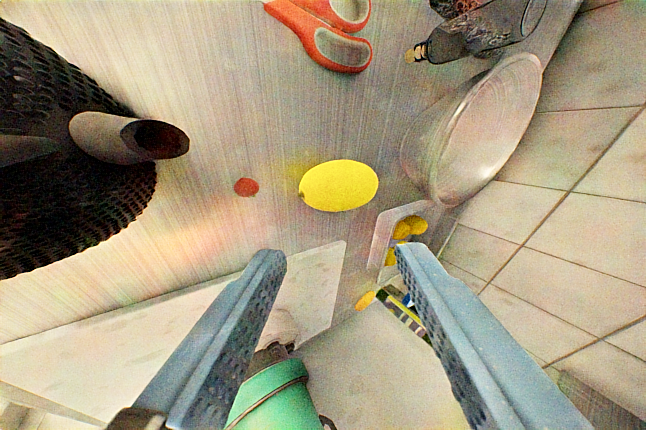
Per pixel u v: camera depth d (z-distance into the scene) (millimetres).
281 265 82
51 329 159
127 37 106
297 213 238
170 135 71
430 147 200
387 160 278
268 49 141
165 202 156
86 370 179
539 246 332
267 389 198
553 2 244
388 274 423
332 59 158
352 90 193
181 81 126
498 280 399
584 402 304
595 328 304
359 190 173
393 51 196
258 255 78
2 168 54
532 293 358
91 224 82
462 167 339
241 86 144
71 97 68
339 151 224
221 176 169
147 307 180
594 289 293
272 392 197
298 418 186
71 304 157
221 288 216
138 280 176
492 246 391
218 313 51
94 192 76
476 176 330
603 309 291
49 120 61
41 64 63
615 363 296
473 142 324
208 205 175
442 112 191
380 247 354
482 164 329
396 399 373
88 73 105
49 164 62
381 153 264
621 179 248
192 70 126
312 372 413
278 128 174
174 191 155
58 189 65
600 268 283
